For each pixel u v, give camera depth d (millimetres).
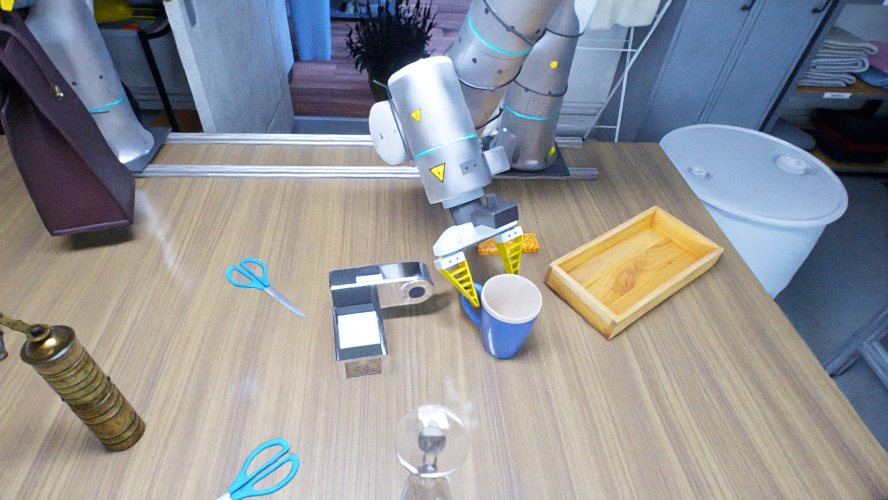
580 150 1213
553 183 1104
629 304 835
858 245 2223
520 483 620
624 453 655
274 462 622
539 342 781
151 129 1142
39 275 835
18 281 823
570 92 2668
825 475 646
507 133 1074
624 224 927
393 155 755
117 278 838
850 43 2105
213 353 738
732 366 765
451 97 659
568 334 795
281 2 2879
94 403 555
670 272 897
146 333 759
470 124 680
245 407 677
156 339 752
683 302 858
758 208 1178
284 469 619
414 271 746
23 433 637
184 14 1404
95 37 914
